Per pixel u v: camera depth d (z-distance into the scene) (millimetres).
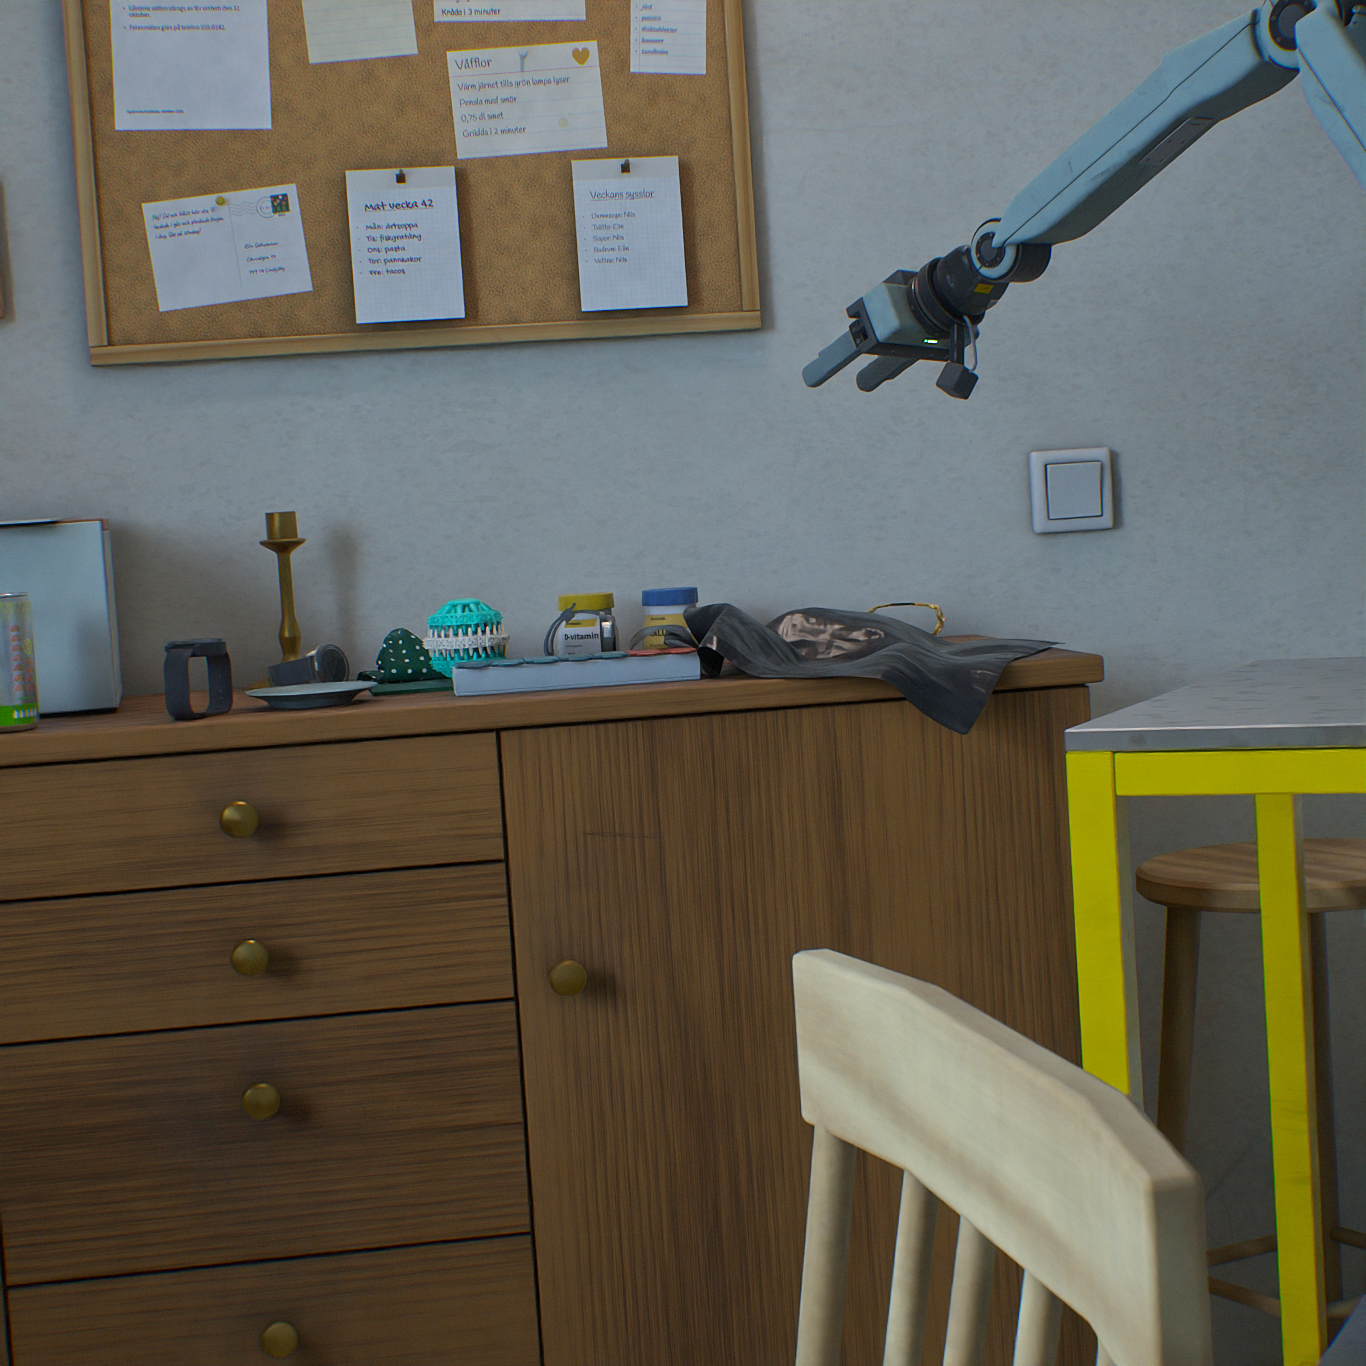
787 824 2454
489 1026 2425
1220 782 1938
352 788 2393
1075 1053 2509
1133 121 2292
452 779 2406
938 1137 996
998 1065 918
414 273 2773
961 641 2790
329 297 2779
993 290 2454
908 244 2876
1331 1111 2892
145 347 2747
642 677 2486
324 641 2810
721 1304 2473
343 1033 2405
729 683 2431
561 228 2810
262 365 2782
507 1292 2442
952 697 2429
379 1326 2427
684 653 2489
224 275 2761
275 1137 2402
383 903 2404
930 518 2898
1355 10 2163
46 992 2364
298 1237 2411
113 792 2362
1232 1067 2989
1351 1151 3016
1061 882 2497
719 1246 2469
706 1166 2463
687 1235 2464
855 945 2471
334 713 2379
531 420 2828
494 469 2825
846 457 2880
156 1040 2381
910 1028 1022
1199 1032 2980
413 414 2809
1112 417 2922
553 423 2831
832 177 2859
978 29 2873
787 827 2455
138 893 2372
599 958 2436
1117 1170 777
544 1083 2436
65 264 2747
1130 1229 763
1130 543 2934
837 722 2455
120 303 2747
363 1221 2419
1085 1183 833
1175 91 2257
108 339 2748
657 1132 2454
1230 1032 2986
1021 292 2898
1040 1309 909
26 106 2731
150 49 2736
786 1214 2477
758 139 2845
